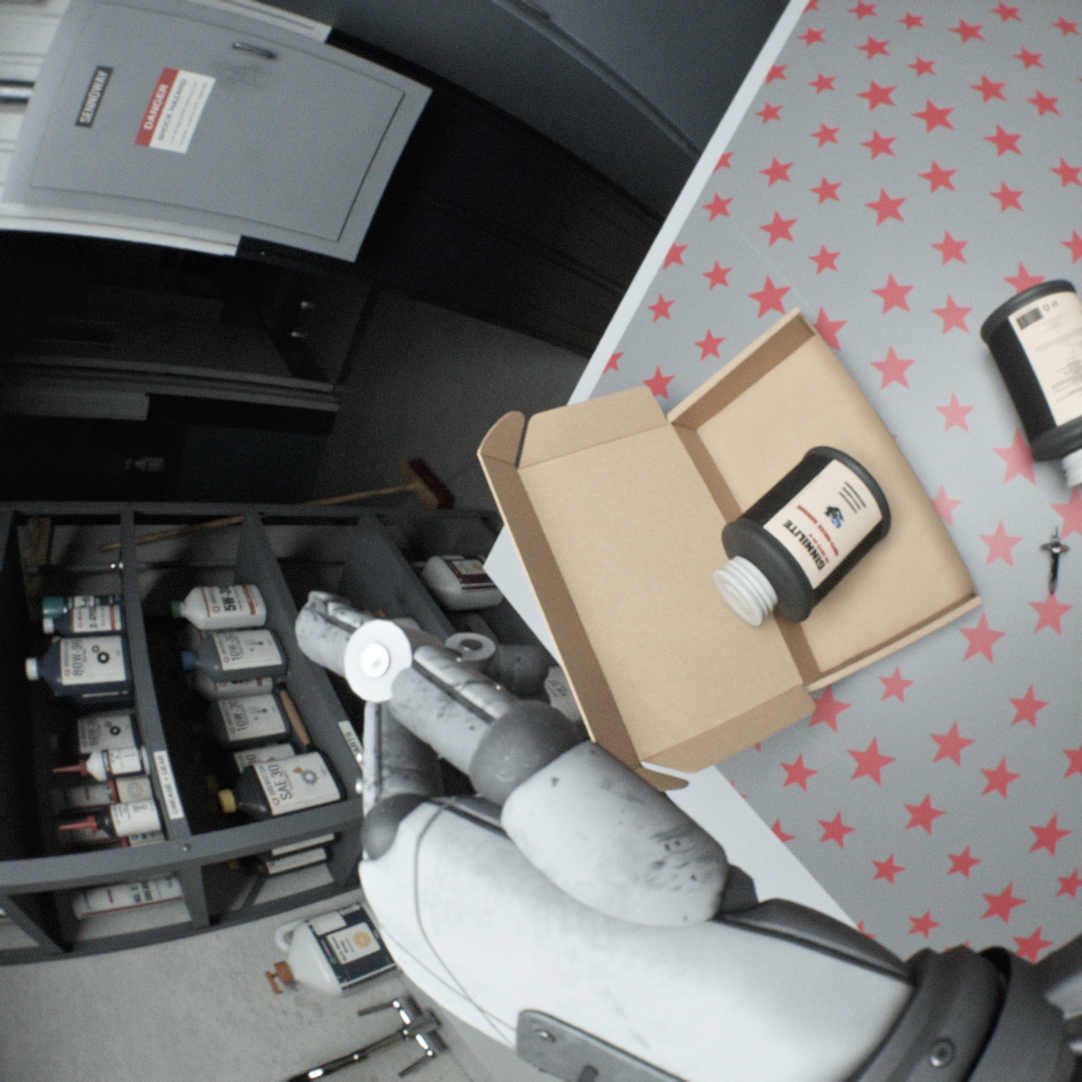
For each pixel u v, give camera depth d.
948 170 0.288
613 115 0.687
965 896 0.290
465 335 2.029
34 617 1.059
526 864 0.065
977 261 0.290
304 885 0.947
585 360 1.602
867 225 0.355
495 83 0.722
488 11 0.442
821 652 0.411
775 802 0.435
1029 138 0.221
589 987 0.052
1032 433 0.243
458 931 0.060
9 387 1.590
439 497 2.033
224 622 1.078
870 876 0.359
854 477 0.325
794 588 0.320
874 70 0.308
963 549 0.325
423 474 2.117
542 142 0.977
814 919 0.055
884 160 0.329
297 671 1.017
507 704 0.081
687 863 0.062
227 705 1.022
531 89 0.699
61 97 0.359
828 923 0.055
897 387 0.358
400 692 0.084
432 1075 0.687
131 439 4.218
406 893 0.065
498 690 0.085
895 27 0.273
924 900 0.317
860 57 0.313
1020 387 0.241
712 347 0.480
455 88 0.808
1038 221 0.241
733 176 0.442
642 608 0.392
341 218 0.789
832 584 0.333
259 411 2.588
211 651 0.962
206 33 0.432
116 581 1.335
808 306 0.407
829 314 0.394
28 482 4.051
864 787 0.375
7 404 1.610
